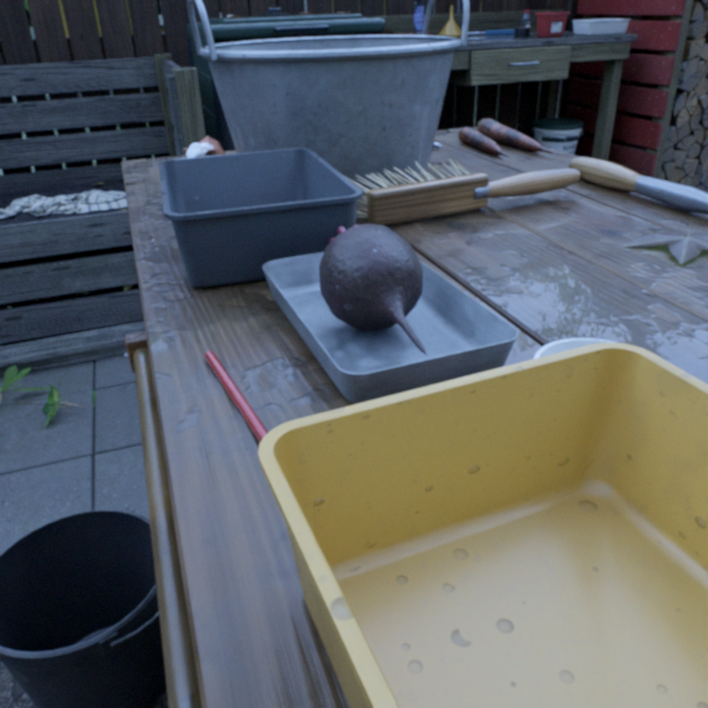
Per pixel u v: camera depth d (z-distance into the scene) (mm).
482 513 292
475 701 219
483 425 274
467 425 270
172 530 451
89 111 2773
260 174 726
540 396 280
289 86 745
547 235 651
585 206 737
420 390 258
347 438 249
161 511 467
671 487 273
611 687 222
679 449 266
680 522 271
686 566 266
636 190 754
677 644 235
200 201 719
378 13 3060
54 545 1113
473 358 386
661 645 235
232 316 502
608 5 3120
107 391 1976
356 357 436
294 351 448
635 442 289
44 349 2098
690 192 687
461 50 2708
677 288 525
